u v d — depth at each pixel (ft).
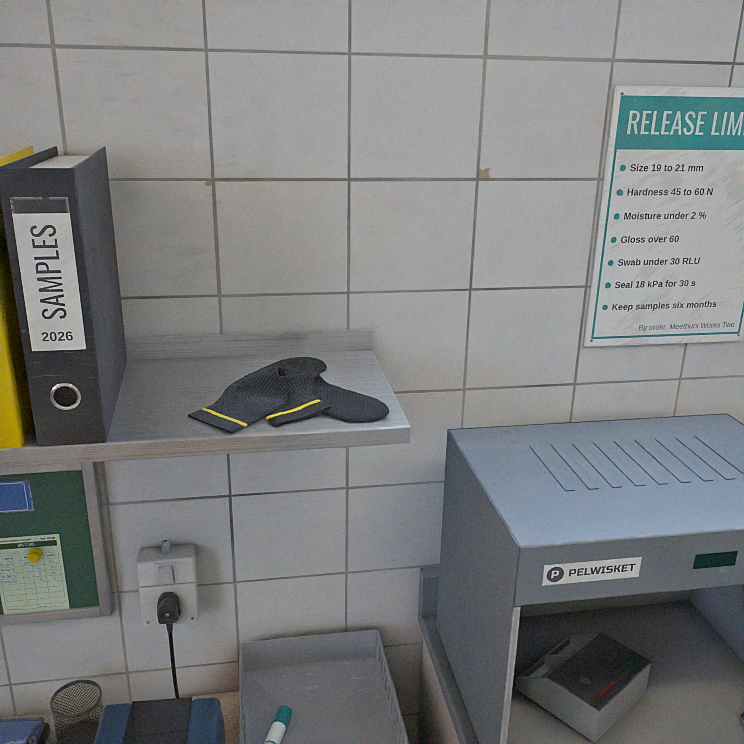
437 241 3.947
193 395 3.445
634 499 3.426
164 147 3.569
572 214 4.018
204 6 3.398
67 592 4.236
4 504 3.992
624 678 3.817
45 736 4.313
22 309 2.752
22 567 4.135
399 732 4.009
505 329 4.183
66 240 2.695
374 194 3.808
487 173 3.867
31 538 4.085
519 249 4.037
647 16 3.730
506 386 4.312
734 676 4.145
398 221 3.876
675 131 3.936
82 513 4.086
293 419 3.186
